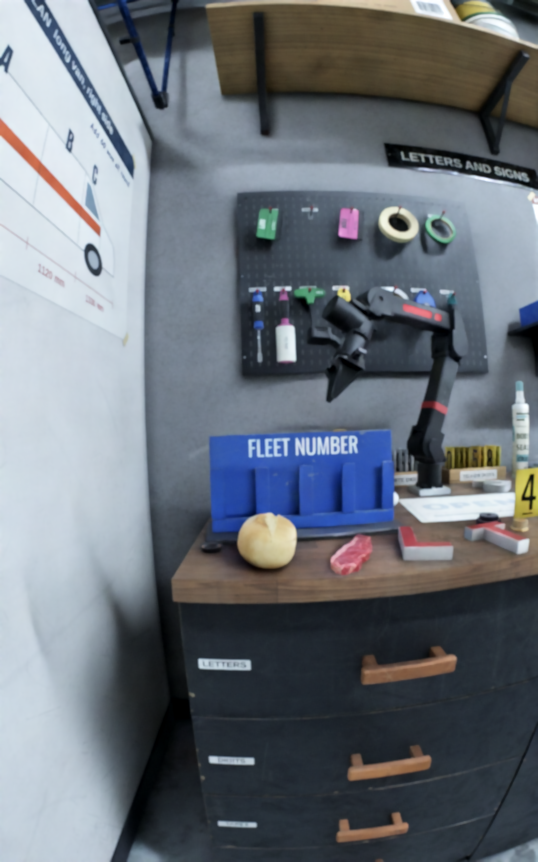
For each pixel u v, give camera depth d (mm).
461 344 857
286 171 1105
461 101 995
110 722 709
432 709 456
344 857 478
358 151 1087
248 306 1116
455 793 459
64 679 567
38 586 543
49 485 609
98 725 651
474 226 1074
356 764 441
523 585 441
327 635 460
